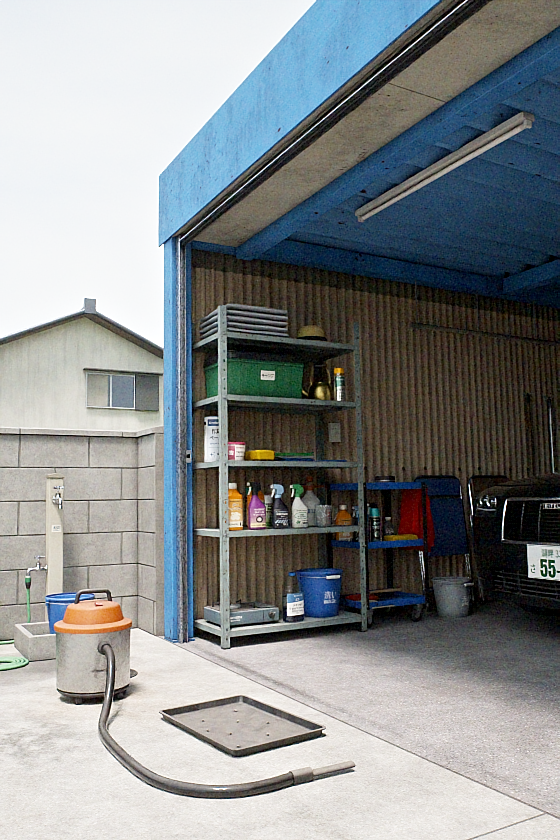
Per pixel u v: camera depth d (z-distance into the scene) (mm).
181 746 2260
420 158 3512
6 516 4069
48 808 1801
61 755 2186
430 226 4372
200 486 4246
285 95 2997
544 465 5635
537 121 3264
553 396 5646
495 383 5488
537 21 2272
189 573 4009
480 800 1809
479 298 5491
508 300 5642
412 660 3394
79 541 4254
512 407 5525
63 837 1642
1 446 4093
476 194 3964
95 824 1710
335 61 2668
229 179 3455
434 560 5012
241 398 3910
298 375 4146
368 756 2145
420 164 3540
